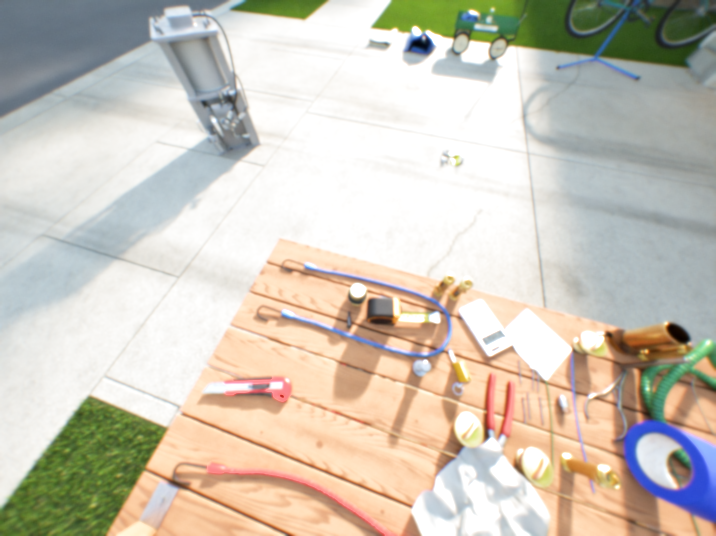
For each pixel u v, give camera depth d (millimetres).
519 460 406
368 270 618
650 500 400
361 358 508
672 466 423
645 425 419
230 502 392
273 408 460
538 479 375
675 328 455
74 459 1086
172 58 1590
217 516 383
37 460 1078
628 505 396
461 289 519
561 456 426
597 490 405
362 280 603
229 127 2022
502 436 433
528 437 442
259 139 2267
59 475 1058
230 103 1922
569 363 509
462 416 425
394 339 529
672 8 2621
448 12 4381
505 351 519
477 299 581
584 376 496
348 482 411
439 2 4647
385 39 3665
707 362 513
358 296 526
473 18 3196
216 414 454
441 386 483
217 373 490
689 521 388
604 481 350
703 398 478
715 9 4495
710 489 324
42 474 1059
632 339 493
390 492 401
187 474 409
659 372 502
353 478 409
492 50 3309
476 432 412
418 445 434
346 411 459
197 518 382
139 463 1082
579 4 4749
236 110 2043
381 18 4147
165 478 412
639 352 512
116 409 1186
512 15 4333
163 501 388
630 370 503
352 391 476
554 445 436
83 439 1120
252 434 439
